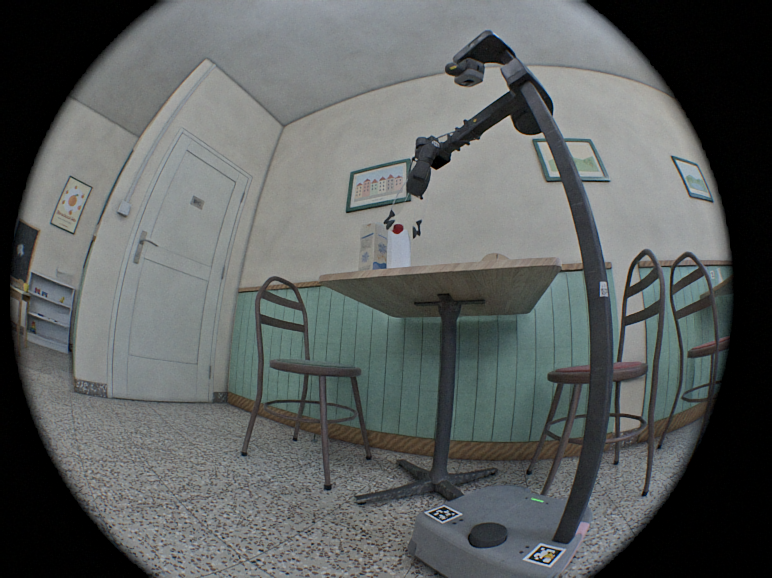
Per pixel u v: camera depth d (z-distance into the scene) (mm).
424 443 1179
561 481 641
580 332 991
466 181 1450
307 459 1027
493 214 1335
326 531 497
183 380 1527
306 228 1900
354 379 1168
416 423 1231
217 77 1613
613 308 927
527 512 348
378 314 1472
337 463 1023
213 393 1746
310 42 1500
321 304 1653
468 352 1218
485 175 1405
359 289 850
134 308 1240
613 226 999
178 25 877
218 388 1802
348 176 1861
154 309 1384
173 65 1342
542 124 411
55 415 367
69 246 1487
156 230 1394
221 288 1929
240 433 1206
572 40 922
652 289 817
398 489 731
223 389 1845
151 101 1686
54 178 1043
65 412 460
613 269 969
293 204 2044
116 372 1050
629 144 963
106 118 1542
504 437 1028
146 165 1233
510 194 1314
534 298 819
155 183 1346
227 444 1003
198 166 1667
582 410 888
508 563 207
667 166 780
